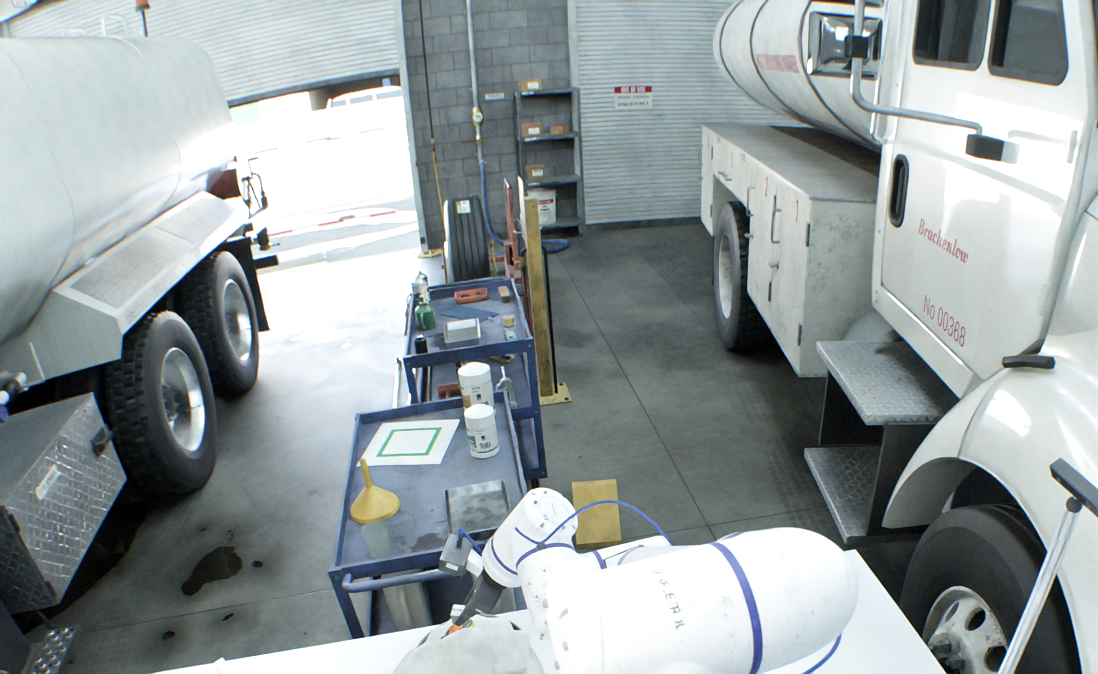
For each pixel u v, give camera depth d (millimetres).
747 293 4396
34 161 1991
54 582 2142
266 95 5930
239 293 4660
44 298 2486
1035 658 1481
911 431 2260
